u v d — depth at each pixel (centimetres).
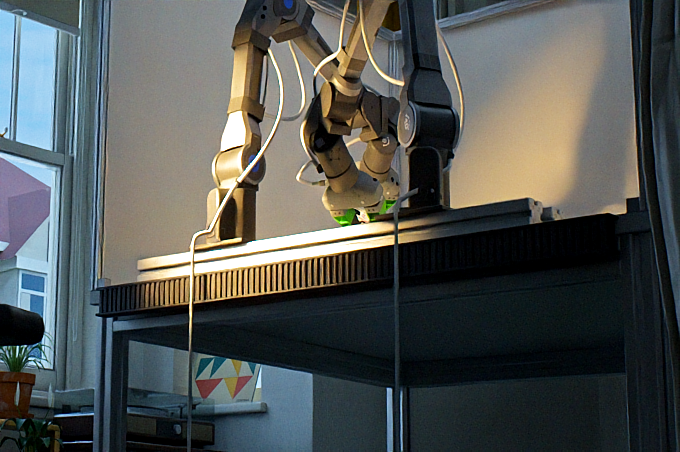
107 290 260.0
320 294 229.7
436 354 312.4
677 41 156.9
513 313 256.7
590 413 534.2
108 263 272.1
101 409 262.0
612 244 190.3
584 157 308.9
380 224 222.2
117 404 262.6
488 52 331.6
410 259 212.3
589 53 312.2
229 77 305.6
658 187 154.6
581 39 314.3
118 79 280.9
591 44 312.3
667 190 152.6
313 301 229.2
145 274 259.3
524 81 323.2
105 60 276.1
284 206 313.3
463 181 330.7
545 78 319.3
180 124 292.3
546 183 314.6
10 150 480.7
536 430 508.1
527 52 323.9
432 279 214.4
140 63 286.1
